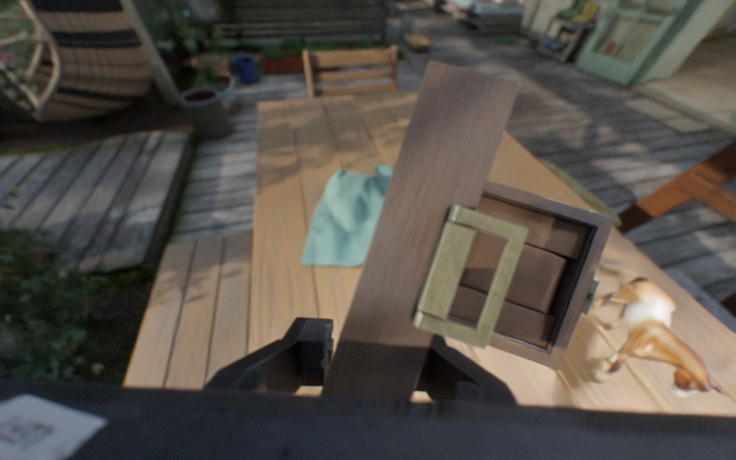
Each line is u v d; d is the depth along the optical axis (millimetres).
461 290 177
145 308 1242
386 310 72
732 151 1074
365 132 939
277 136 903
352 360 73
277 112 1017
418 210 70
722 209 1099
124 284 1318
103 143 1927
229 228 1577
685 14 2776
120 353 1110
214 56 2661
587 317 513
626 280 568
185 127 2319
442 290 65
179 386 660
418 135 70
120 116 2408
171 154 1865
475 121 68
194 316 777
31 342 865
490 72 3472
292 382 85
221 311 790
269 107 1042
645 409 413
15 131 2190
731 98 3157
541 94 3049
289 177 760
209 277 863
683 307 530
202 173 1907
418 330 71
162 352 711
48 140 2120
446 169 69
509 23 4606
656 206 1347
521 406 52
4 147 2039
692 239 1641
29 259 940
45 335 910
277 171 777
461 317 177
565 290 172
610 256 609
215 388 64
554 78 3404
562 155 2217
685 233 1694
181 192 1760
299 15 3716
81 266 1253
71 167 1734
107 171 1719
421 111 70
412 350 71
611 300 535
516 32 4752
